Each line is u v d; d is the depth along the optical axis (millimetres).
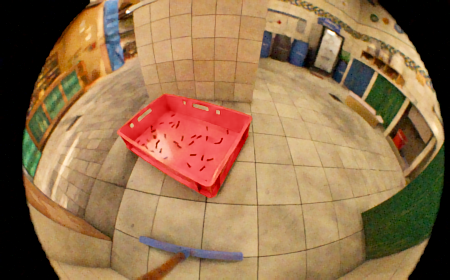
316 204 487
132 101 887
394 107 753
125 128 523
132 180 482
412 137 578
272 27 1763
